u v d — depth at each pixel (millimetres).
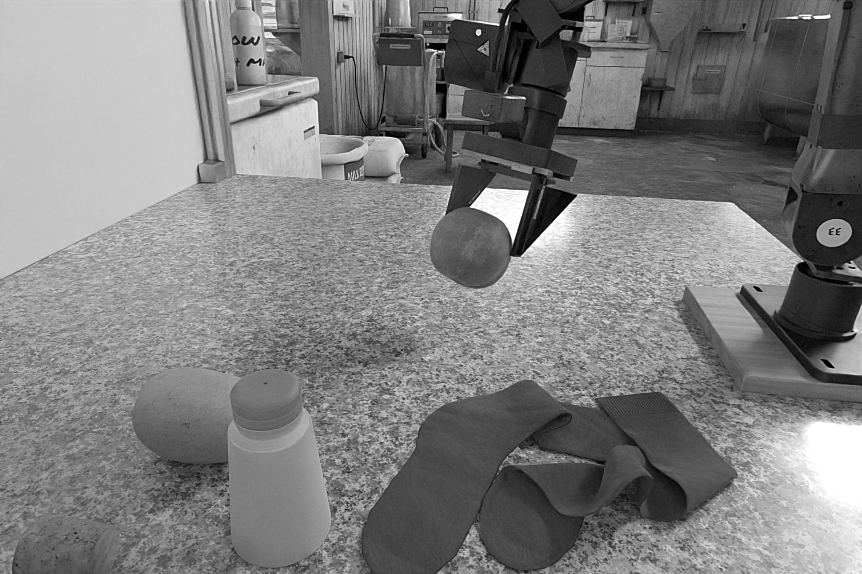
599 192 3849
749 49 5798
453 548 341
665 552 344
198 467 401
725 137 5939
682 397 489
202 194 1029
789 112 4735
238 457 305
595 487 386
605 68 5500
